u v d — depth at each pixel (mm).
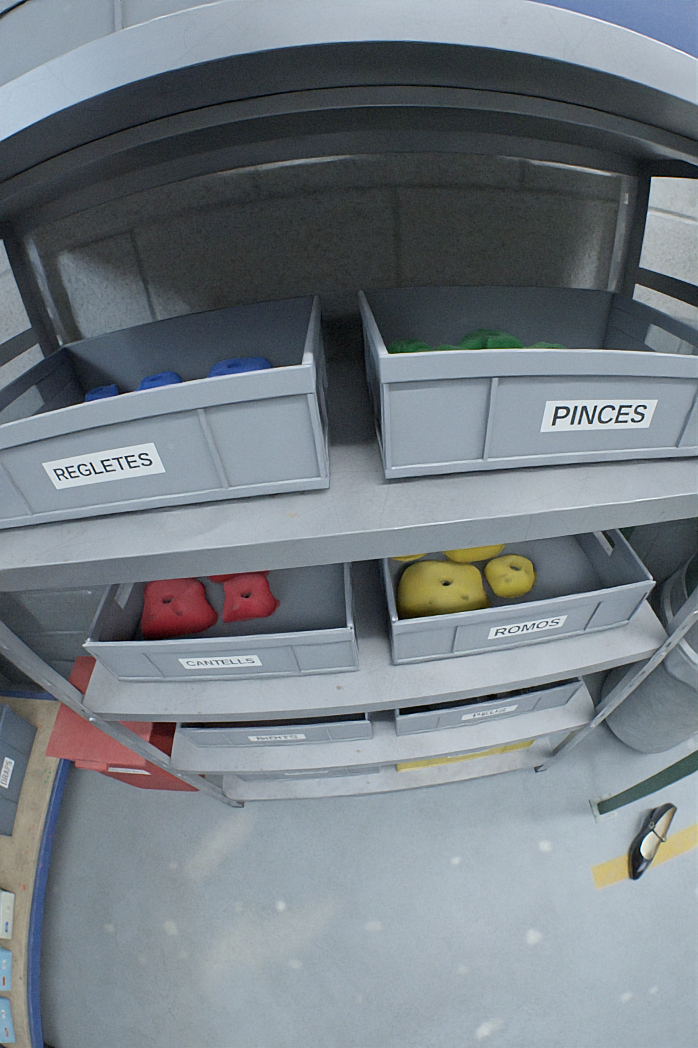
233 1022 555
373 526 317
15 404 614
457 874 884
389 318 522
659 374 292
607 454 347
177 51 102
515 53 115
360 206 493
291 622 637
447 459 344
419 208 500
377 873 904
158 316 567
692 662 725
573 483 344
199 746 782
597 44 103
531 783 1060
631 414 322
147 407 276
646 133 248
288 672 562
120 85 107
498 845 933
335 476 372
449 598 598
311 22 102
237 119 242
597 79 171
